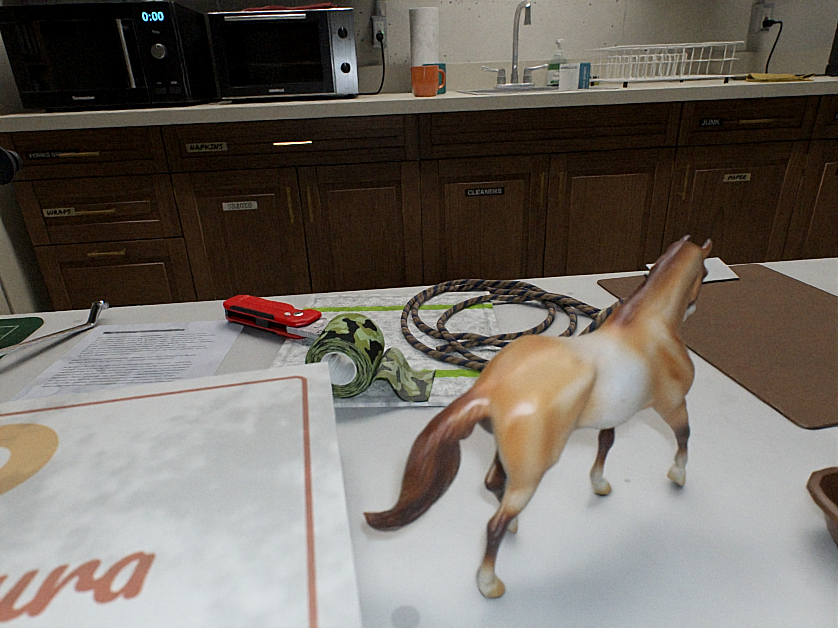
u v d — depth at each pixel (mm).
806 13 2230
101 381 503
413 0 2077
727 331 543
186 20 1735
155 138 1629
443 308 619
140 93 1681
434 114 1680
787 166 1854
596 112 1724
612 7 2153
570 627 266
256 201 1732
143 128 1616
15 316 655
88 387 494
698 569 294
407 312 598
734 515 328
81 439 294
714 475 360
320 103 1607
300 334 551
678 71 2252
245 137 1658
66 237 1719
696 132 1778
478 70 2178
